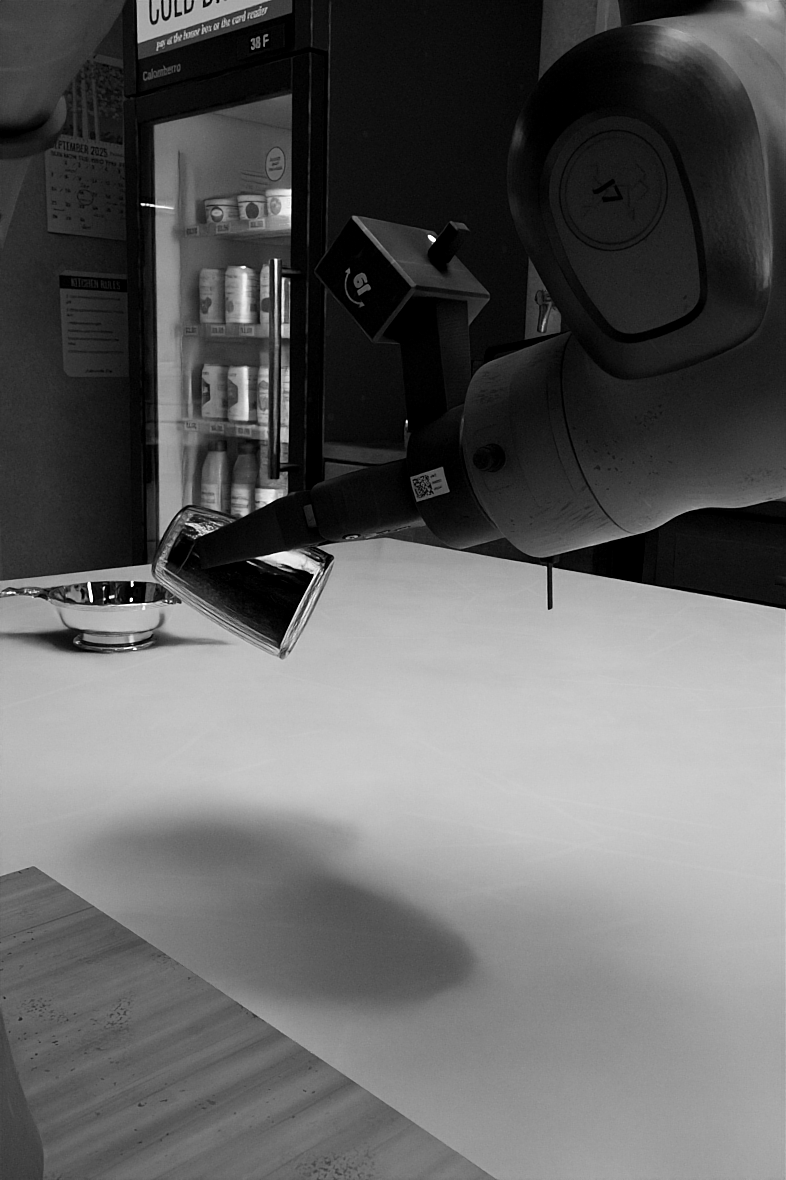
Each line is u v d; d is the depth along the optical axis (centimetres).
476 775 73.7
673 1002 47.9
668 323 38.9
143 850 61.0
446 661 102.0
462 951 51.5
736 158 36.7
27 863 59.1
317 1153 35.6
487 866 60.3
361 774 73.2
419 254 50.7
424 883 58.1
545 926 54.0
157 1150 35.6
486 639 110.8
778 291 38.4
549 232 39.2
